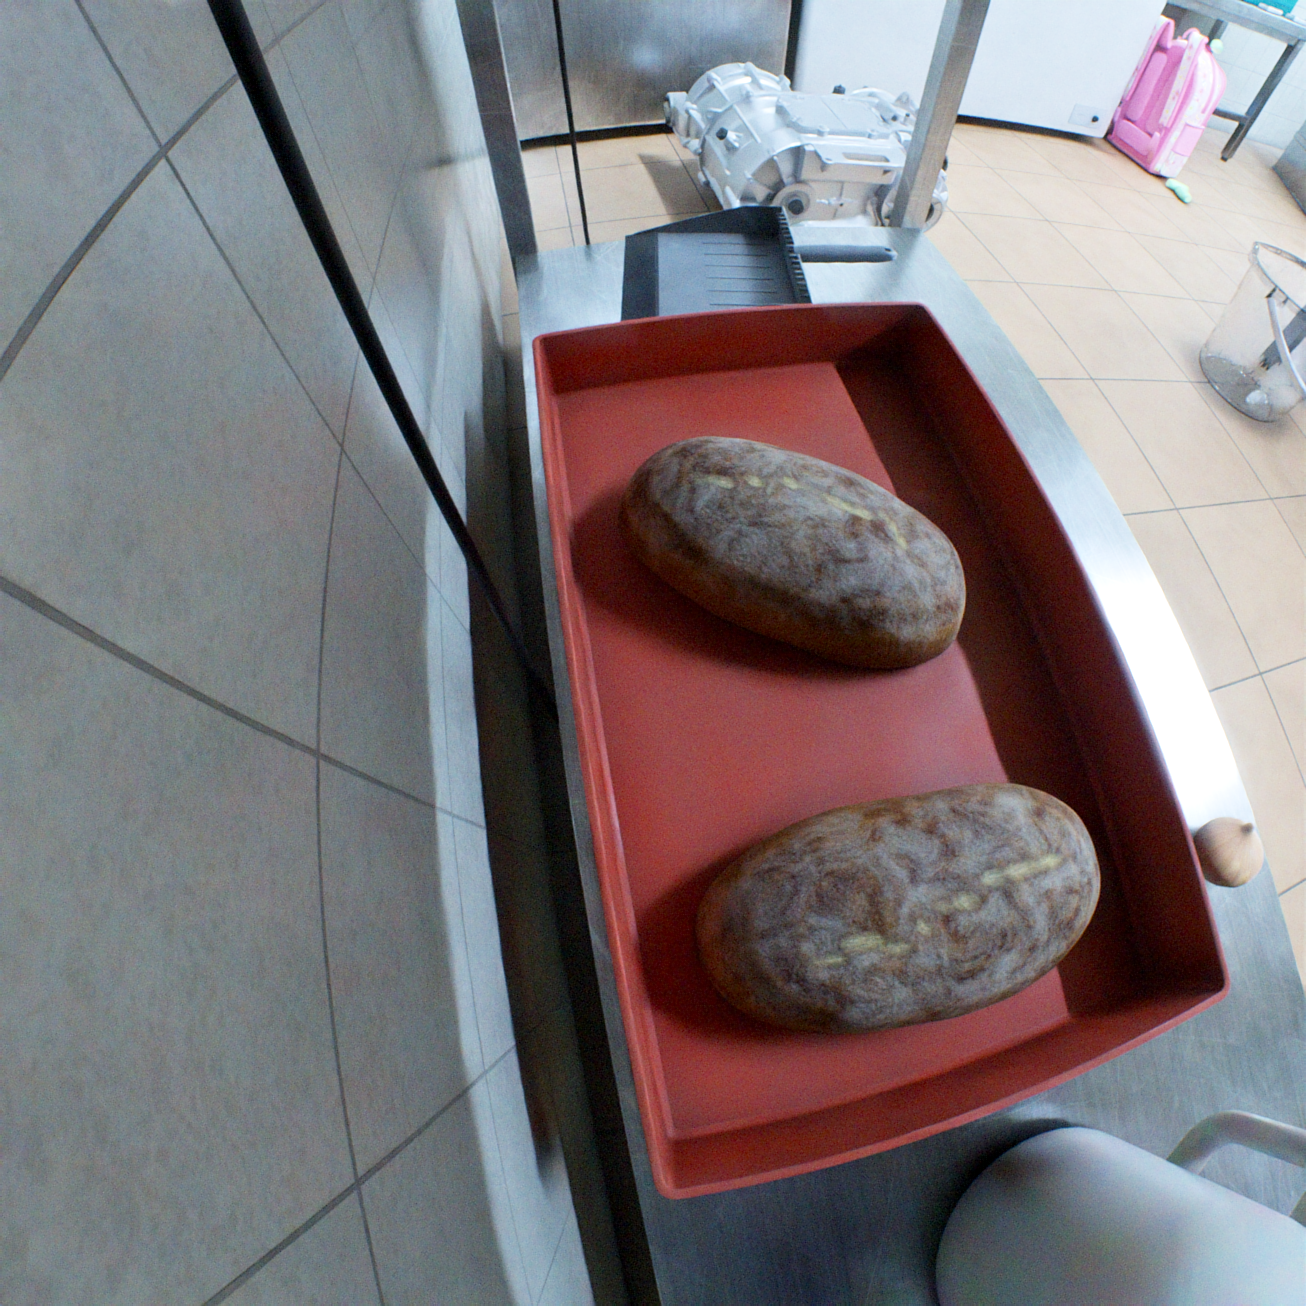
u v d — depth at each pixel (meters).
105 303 0.106
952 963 0.296
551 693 0.684
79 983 0.079
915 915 0.306
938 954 0.297
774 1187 0.321
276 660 0.182
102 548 0.108
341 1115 0.149
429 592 0.372
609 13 0.967
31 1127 0.059
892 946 0.305
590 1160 0.447
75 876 0.086
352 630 0.248
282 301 0.202
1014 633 0.466
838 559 0.399
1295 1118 0.292
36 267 0.083
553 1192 0.322
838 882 0.324
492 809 0.430
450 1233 0.181
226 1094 0.107
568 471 0.540
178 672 0.131
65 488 0.097
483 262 0.802
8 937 0.068
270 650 0.179
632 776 0.429
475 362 0.648
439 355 0.474
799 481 0.424
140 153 0.110
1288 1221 0.154
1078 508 0.532
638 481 0.469
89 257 0.098
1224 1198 0.180
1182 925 0.319
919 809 0.349
